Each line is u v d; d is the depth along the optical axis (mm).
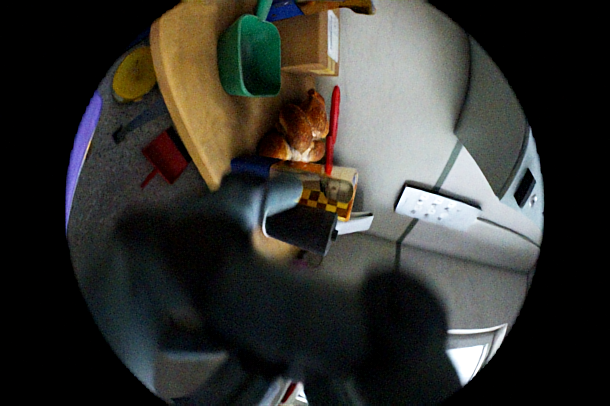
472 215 364
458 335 390
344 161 481
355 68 277
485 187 300
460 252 518
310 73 236
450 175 348
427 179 395
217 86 126
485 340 273
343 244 676
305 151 255
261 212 52
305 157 272
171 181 705
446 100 231
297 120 204
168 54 64
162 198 684
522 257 286
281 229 244
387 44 206
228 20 88
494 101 100
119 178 430
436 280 506
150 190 607
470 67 132
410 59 209
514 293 272
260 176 52
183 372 307
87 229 270
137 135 461
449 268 524
